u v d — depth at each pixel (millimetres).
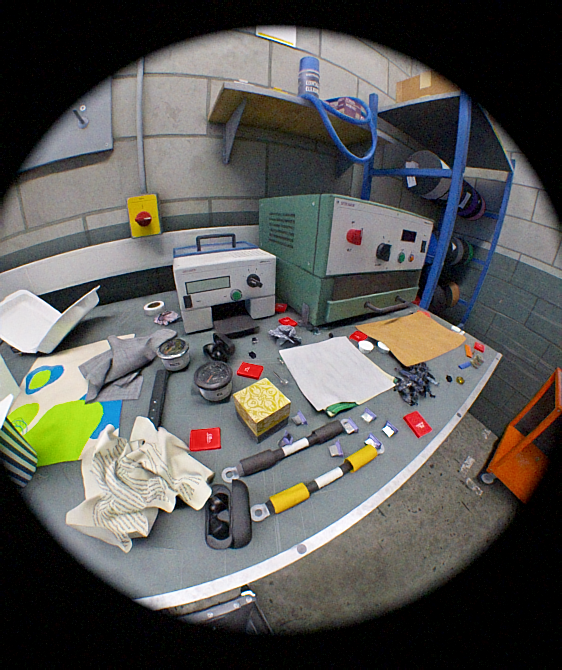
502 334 935
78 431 212
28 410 214
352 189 765
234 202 614
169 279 648
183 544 134
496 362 369
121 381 294
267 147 553
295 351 401
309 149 607
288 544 143
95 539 114
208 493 170
